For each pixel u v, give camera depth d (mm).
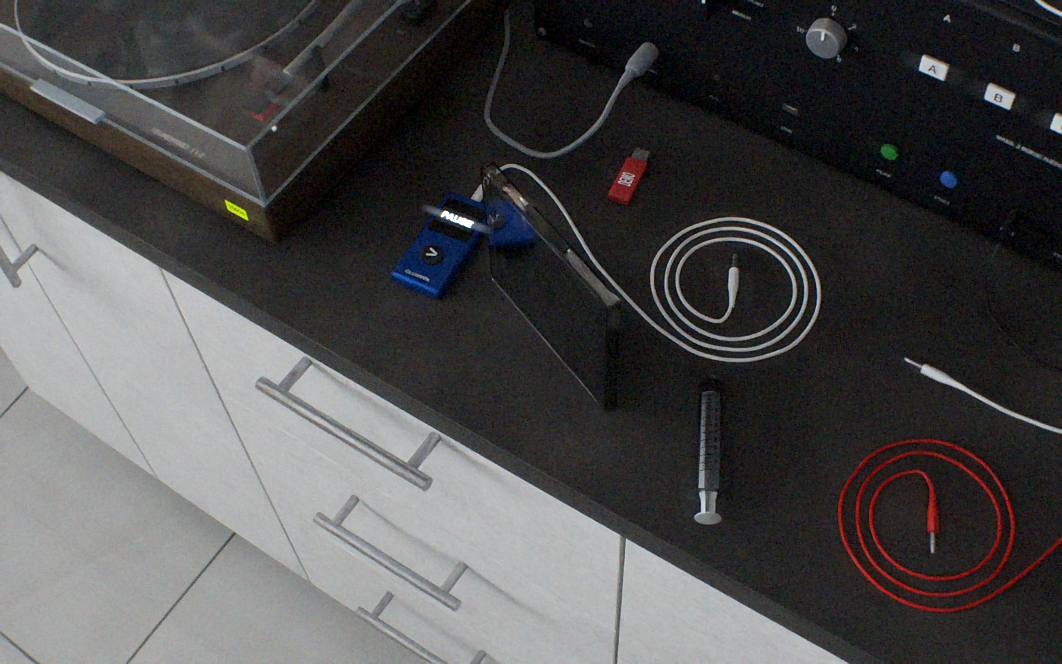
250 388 1137
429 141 1003
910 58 839
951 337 879
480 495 992
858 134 924
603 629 1065
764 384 864
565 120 1010
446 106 1024
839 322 890
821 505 811
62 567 1726
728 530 804
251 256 944
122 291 1154
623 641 1059
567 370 877
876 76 870
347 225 957
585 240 940
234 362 1108
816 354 876
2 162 1023
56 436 1848
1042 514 798
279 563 1721
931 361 869
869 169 945
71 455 1829
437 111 1021
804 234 936
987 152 859
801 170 971
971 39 795
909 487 815
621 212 954
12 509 1780
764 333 886
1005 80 802
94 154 1013
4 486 1802
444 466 990
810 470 825
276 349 1017
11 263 1198
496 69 1040
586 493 823
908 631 759
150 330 1192
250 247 949
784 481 822
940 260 918
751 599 788
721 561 792
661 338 888
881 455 829
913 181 926
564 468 834
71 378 1569
